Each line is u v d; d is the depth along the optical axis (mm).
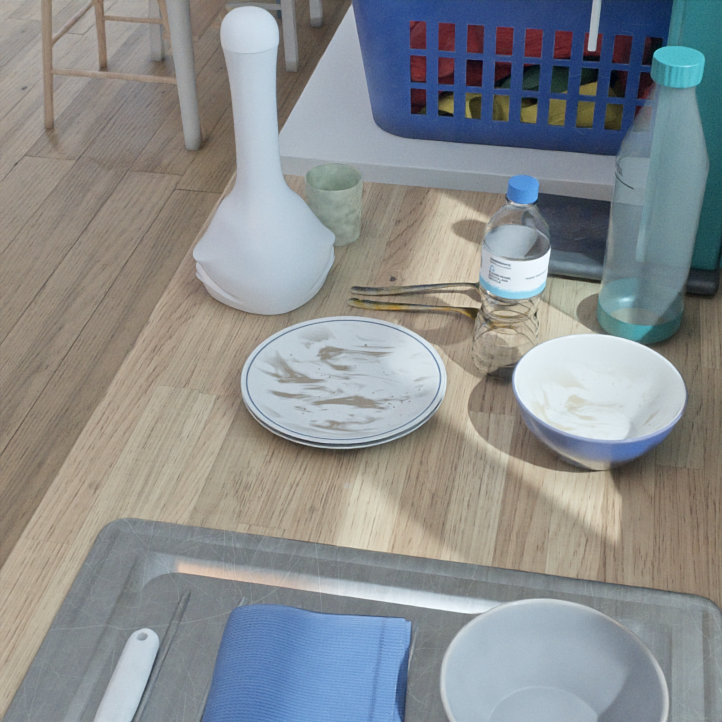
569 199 1376
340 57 1743
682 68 1028
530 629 863
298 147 1525
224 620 926
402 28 1431
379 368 1148
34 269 2948
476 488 1034
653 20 1365
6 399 2553
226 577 959
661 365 1075
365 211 1400
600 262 1272
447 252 1329
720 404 1121
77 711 858
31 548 981
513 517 1006
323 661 877
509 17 1395
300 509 1015
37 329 2751
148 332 1214
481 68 1497
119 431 1095
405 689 865
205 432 1093
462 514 1009
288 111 3623
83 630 910
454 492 1030
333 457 1066
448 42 1466
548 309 1243
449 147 1523
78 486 1038
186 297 1263
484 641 851
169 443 1081
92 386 2587
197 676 884
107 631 911
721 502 1019
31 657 894
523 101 1521
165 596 945
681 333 1209
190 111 3356
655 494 1027
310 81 1679
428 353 1147
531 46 1488
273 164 1182
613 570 959
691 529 994
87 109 3640
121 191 3248
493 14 1396
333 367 1150
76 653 893
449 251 1331
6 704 861
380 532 993
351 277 1291
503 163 1489
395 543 983
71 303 2833
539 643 865
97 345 2703
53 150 3434
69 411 2522
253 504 1019
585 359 1109
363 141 1537
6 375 2618
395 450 1072
